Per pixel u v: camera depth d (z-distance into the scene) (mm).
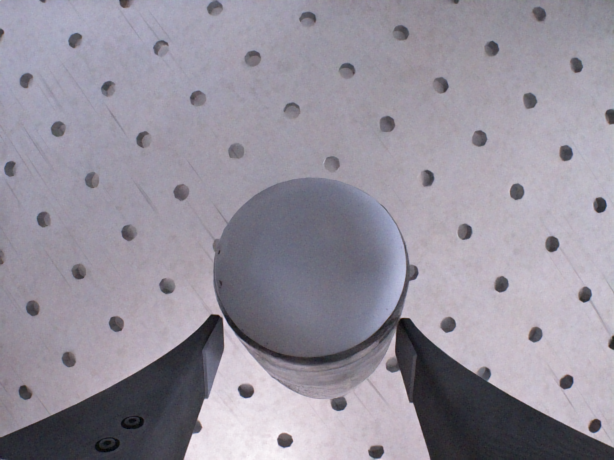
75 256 357
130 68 355
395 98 354
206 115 355
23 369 359
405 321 163
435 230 355
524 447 90
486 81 354
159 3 355
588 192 354
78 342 358
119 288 357
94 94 356
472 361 356
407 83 354
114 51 355
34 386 359
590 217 354
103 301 357
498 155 354
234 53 355
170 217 356
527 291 355
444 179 355
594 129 353
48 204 357
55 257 357
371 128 355
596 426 361
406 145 355
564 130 354
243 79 355
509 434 95
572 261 355
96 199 357
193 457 358
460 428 99
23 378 359
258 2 354
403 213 355
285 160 355
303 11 354
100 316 358
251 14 354
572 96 353
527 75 353
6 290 358
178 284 357
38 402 359
